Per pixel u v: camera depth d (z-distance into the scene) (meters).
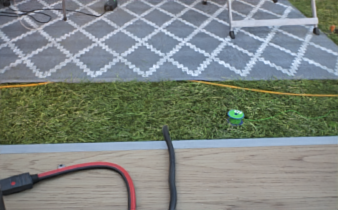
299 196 0.368
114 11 2.925
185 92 1.958
